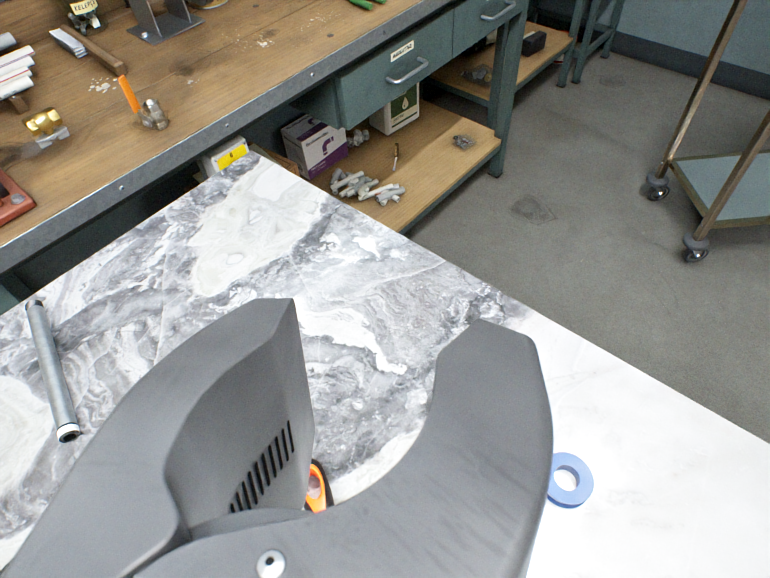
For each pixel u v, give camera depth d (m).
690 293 1.703
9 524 0.530
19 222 0.779
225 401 0.114
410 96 1.982
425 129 2.049
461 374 0.112
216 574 0.074
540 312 1.693
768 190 1.717
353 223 0.775
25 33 1.133
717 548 0.477
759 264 1.760
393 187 1.794
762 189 1.721
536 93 2.489
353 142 1.993
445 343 0.634
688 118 1.688
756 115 2.276
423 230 1.960
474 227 1.954
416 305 0.673
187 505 0.099
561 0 2.695
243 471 0.127
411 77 1.323
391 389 0.599
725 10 2.240
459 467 0.088
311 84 1.048
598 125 2.301
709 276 1.742
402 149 1.978
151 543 0.078
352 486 0.533
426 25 1.265
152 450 0.093
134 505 0.084
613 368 0.599
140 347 0.658
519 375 0.114
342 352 0.635
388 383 0.604
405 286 0.694
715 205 1.575
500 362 0.118
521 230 1.929
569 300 1.716
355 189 1.812
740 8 1.413
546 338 0.629
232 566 0.075
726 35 1.472
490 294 0.676
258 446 0.132
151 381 0.109
